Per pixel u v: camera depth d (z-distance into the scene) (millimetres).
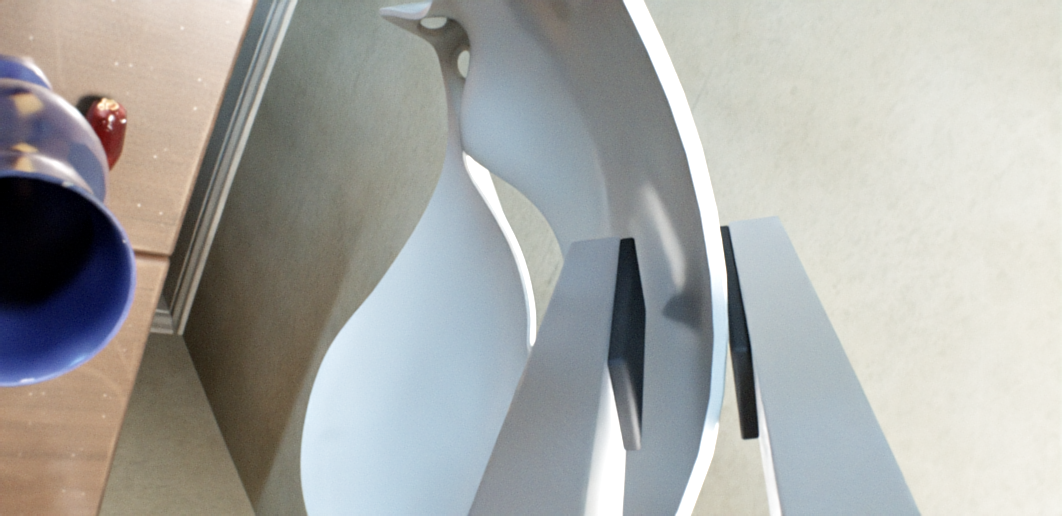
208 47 423
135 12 395
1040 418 349
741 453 466
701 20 534
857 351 422
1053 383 347
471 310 204
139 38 402
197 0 408
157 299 475
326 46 952
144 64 409
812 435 69
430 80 769
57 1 373
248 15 426
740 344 86
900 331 406
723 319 87
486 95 147
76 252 332
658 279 120
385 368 225
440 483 191
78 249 333
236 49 431
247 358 990
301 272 911
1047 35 368
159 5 399
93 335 288
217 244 1120
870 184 430
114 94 408
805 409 72
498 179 670
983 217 382
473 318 203
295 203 949
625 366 89
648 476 107
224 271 1086
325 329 850
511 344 186
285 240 954
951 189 396
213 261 1123
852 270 431
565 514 66
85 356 285
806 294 91
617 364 88
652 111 101
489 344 196
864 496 61
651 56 78
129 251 275
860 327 423
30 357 283
